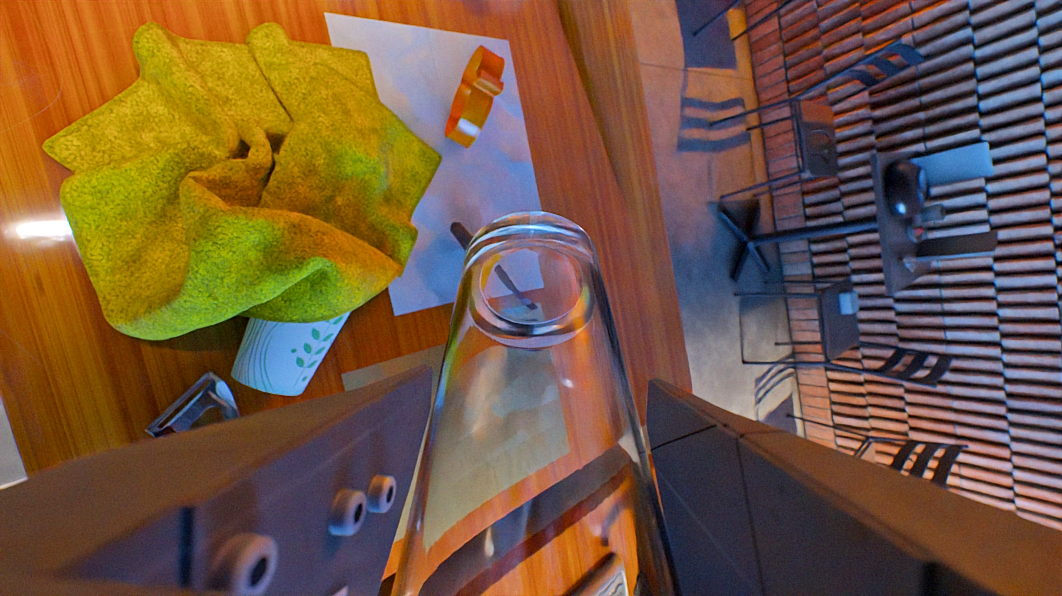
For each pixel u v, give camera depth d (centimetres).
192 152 29.0
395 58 41.6
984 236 175.8
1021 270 185.5
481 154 46.7
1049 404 185.8
